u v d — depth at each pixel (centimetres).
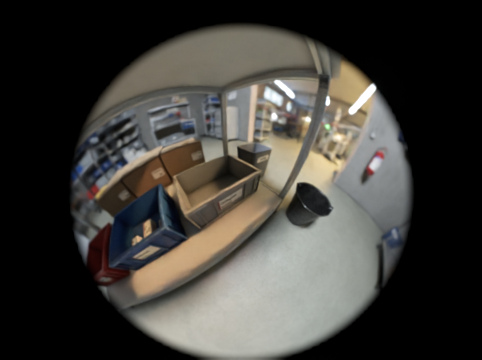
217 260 28.4
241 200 46.8
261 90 300.1
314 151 255.1
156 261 21.0
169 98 128.9
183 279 19.3
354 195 72.6
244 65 10.6
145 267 16.6
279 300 22.4
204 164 46.8
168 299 16.0
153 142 193.7
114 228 12.5
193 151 65.5
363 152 39.5
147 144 179.3
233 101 157.2
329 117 470.1
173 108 166.2
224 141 65.9
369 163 33.9
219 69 12.3
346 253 30.9
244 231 36.8
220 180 59.6
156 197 34.2
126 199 35.4
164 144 206.1
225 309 19.6
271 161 131.7
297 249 44.3
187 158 65.4
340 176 87.1
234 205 44.4
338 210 64.2
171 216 31.1
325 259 34.5
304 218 44.9
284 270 35.8
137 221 28.4
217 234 35.2
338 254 33.4
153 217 35.3
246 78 20.3
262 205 47.2
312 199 56.1
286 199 75.9
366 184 48.9
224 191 30.9
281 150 184.1
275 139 289.4
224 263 40.1
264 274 35.4
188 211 24.3
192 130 276.2
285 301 21.2
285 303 20.2
